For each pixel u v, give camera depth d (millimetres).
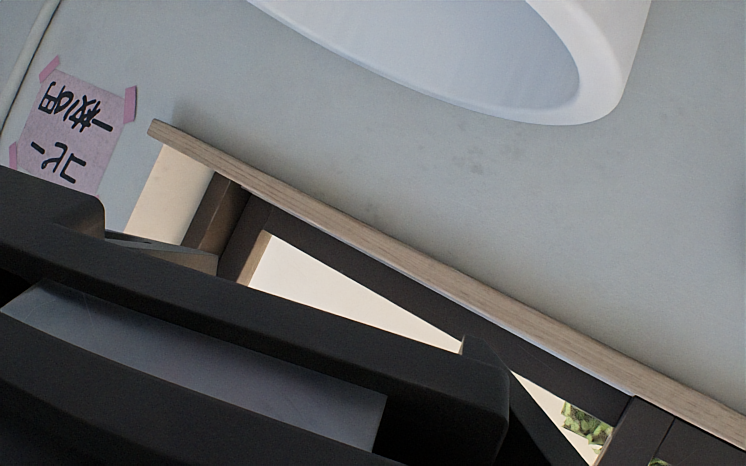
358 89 531
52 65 736
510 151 461
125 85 666
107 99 674
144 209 639
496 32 415
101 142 666
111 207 642
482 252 457
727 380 369
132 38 676
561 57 356
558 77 349
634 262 409
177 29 645
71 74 716
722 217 388
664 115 416
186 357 55
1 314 50
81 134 683
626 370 373
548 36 377
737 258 379
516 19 406
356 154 520
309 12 435
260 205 721
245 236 723
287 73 569
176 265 64
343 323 61
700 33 412
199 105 611
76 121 692
